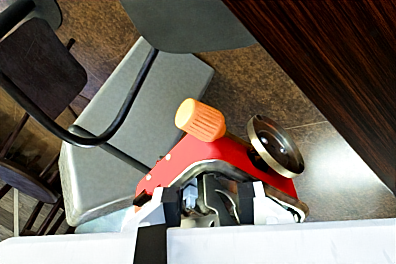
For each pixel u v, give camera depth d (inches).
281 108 64.75
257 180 8.10
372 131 18.07
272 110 66.17
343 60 15.35
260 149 7.86
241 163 8.37
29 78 28.75
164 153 51.71
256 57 57.31
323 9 13.83
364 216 83.62
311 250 5.32
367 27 13.72
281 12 14.66
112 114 50.62
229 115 72.66
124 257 5.47
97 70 78.46
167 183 8.52
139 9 34.38
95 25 66.56
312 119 63.85
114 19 63.23
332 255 5.21
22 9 65.31
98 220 199.71
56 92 30.76
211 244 5.58
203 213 9.08
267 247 5.44
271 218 6.50
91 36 69.67
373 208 79.35
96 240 5.86
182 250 5.51
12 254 5.70
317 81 16.86
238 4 15.16
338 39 14.63
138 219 6.76
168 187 7.78
